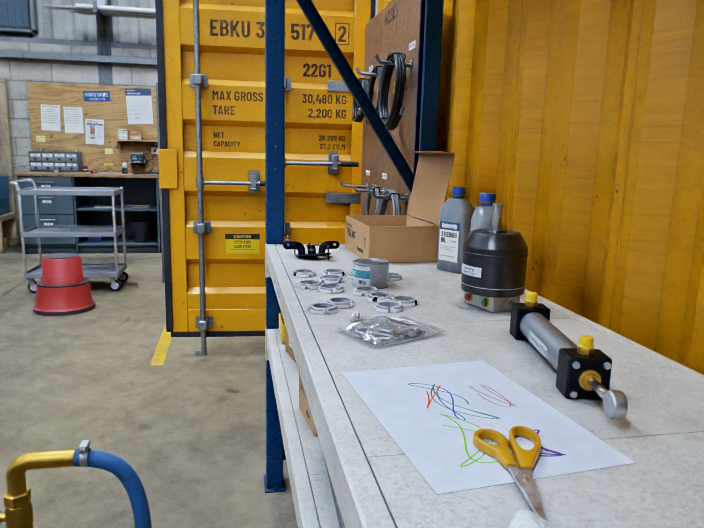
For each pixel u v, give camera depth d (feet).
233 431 8.950
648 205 3.984
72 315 14.749
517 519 1.683
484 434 2.299
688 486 2.022
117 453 8.228
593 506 1.892
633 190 4.059
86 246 23.131
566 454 2.213
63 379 10.750
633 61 4.043
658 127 3.885
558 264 5.017
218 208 11.643
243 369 11.457
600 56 4.566
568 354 2.724
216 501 7.174
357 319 3.878
